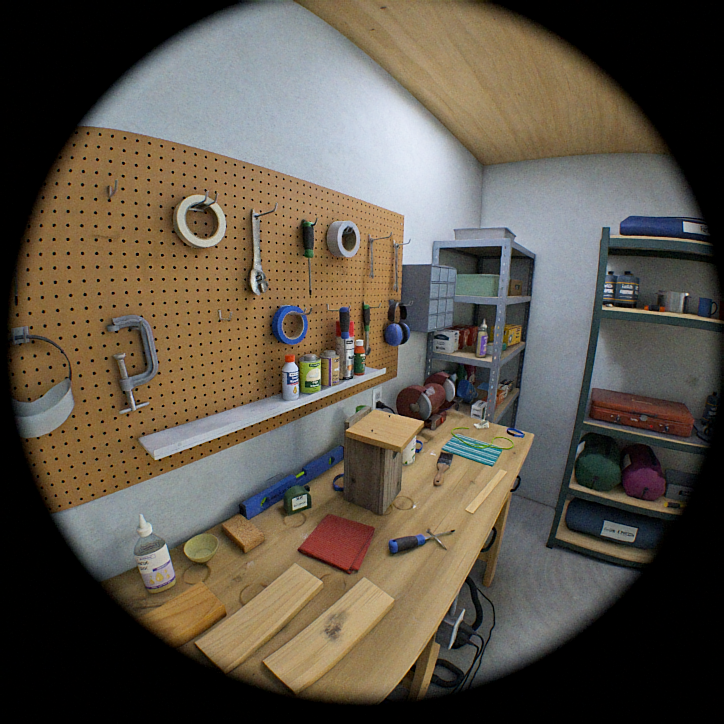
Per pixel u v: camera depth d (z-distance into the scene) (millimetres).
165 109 593
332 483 1055
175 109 610
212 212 681
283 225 871
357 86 1049
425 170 1510
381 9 819
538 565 1663
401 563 737
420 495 1003
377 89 1138
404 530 850
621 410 1548
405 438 862
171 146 604
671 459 1674
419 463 1190
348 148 1063
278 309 886
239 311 800
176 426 701
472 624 1273
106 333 565
